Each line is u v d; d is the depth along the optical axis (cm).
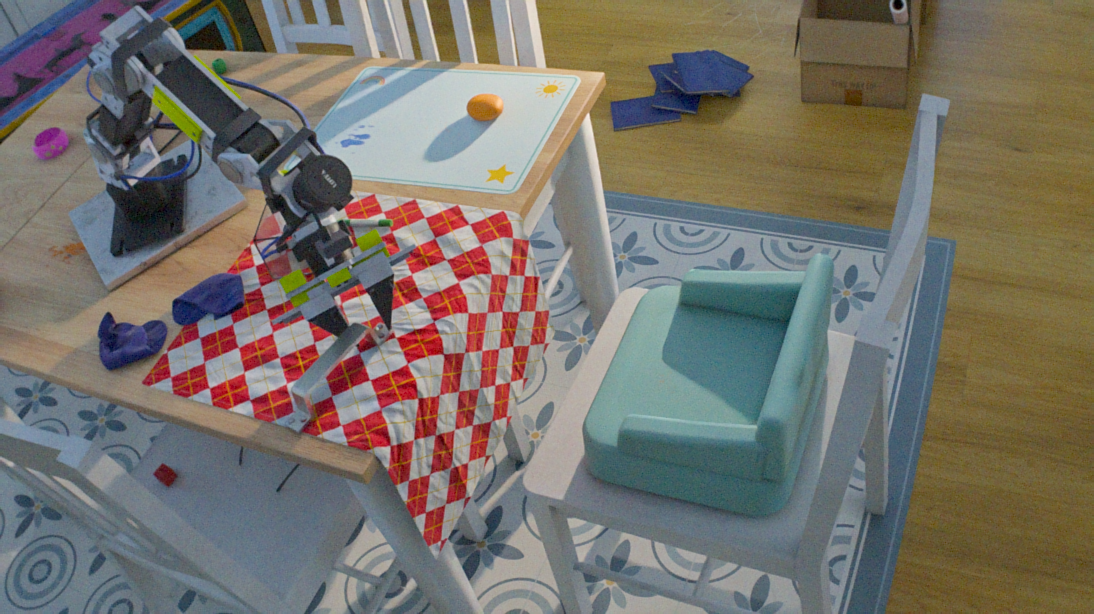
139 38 113.7
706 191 245.0
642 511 133.0
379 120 158.5
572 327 221.2
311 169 110.5
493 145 147.6
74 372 130.5
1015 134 239.2
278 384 121.5
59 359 133.1
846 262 219.3
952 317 202.6
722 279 140.5
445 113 156.2
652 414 133.3
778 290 135.7
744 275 139.6
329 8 356.2
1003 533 166.0
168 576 139.8
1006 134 239.8
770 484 123.0
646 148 261.4
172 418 121.7
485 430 135.8
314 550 138.1
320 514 142.3
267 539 140.8
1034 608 154.9
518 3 169.5
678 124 266.2
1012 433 179.9
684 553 176.9
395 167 148.5
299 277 118.1
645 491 135.2
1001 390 187.3
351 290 131.1
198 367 126.3
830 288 130.7
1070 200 219.5
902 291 94.6
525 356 144.9
